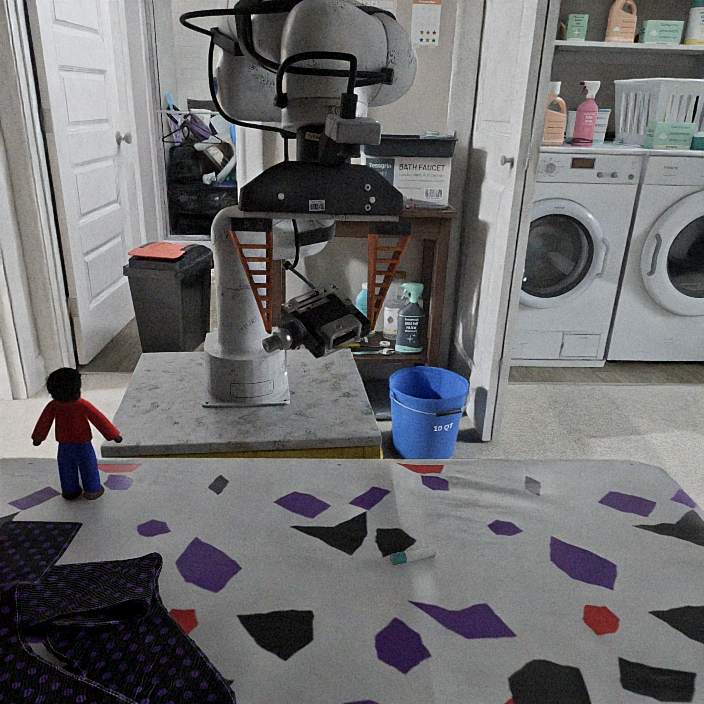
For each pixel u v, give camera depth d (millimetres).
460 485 715
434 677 471
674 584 576
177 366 1058
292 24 529
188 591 551
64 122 2507
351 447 864
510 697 462
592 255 2739
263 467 738
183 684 461
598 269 2757
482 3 2194
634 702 461
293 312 604
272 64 527
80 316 2713
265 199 553
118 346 3040
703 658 500
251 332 910
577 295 2799
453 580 573
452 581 572
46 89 2366
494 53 2119
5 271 2308
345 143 493
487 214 2200
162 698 449
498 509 675
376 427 882
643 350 2967
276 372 935
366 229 2155
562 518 664
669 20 3212
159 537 617
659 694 467
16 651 483
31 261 2468
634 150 2615
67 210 2557
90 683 456
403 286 2295
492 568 589
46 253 2471
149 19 4151
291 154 2367
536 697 463
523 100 1843
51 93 2391
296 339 585
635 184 2673
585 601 554
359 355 2362
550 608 545
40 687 455
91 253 2837
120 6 3591
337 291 628
